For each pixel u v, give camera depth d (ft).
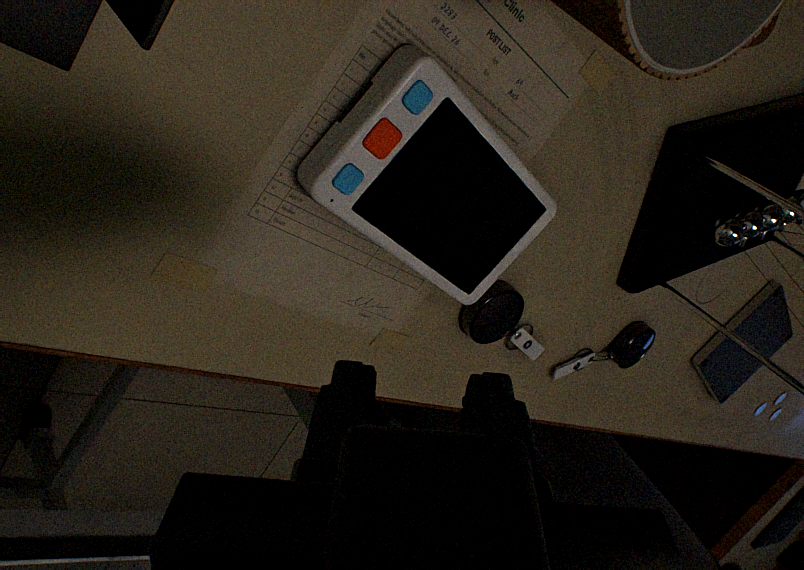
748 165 1.623
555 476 2.428
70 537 1.354
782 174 1.741
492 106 1.174
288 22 0.899
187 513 0.402
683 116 1.486
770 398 3.111
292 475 0.463
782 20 1.472
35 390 3.987
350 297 1.265
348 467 0.348
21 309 0.937
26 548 1.267
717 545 4.868
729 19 0.852
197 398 4.712
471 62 1.095
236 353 1.198
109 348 1.051
